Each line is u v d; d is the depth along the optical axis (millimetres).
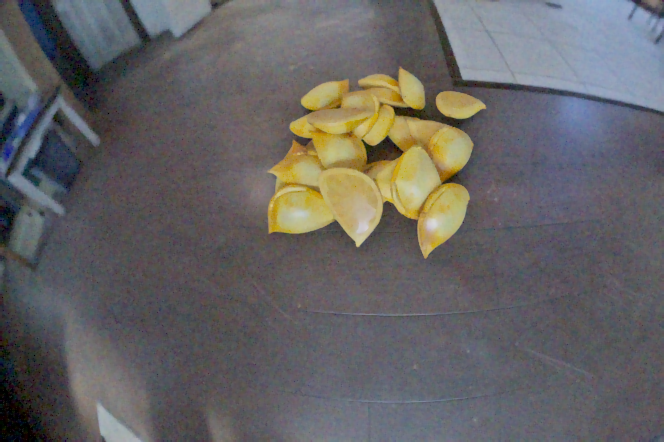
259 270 409
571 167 518
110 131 676
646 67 873
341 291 394
